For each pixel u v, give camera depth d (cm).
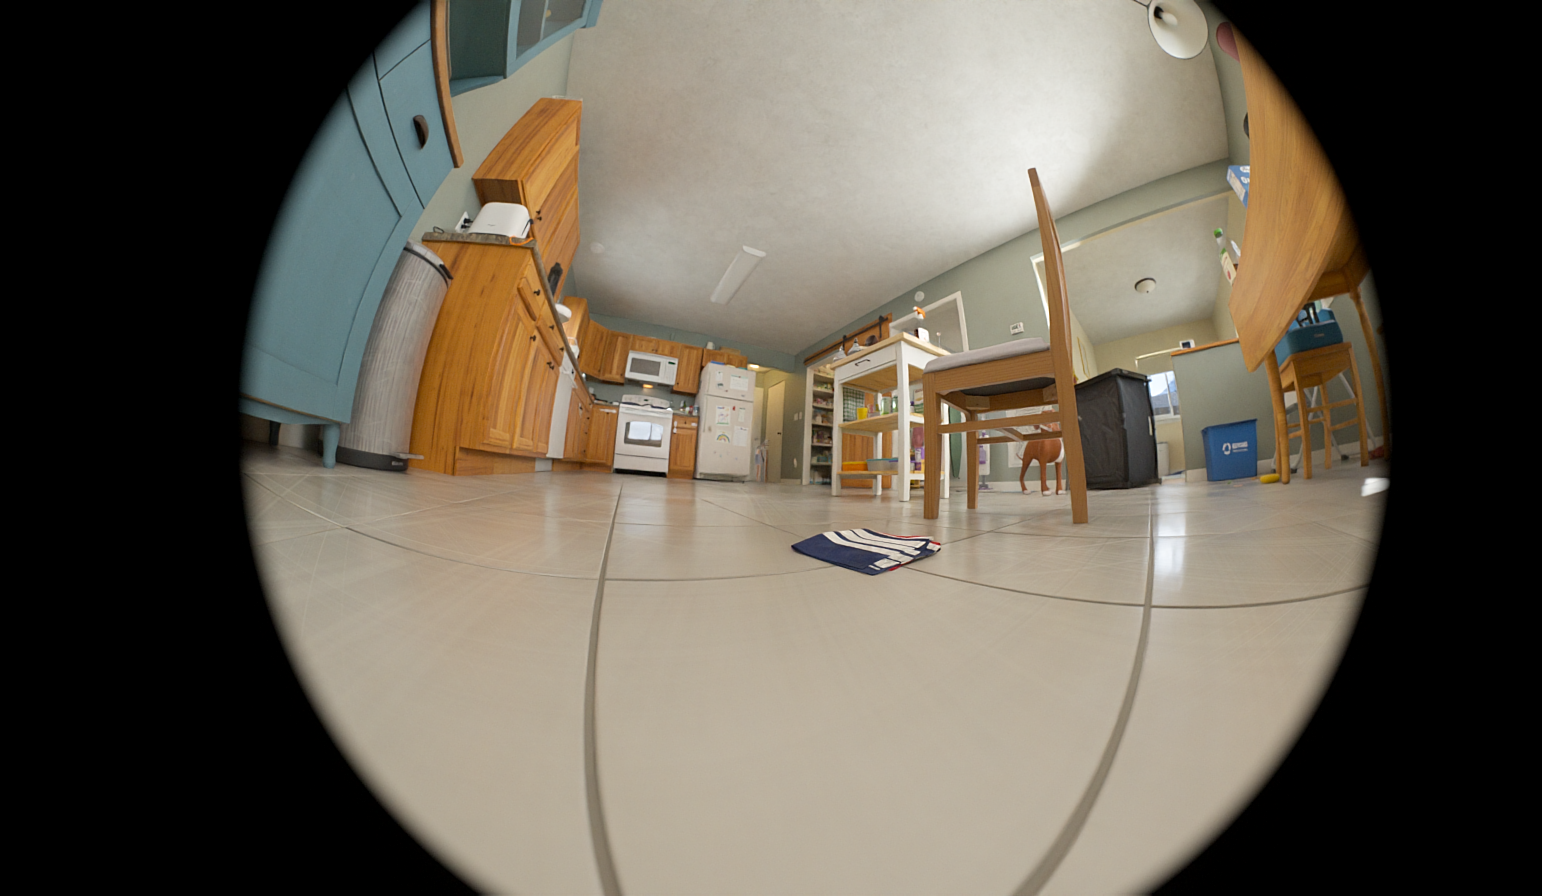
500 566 18.7
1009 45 75.4
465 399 67.3
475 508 34.9
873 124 160.9
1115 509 67.3
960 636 17.6
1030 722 7.8
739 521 72.6
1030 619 18.0
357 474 19.0
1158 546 26.0
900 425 165.9
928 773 6.5
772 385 695.4
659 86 118.2
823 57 110.3
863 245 301.6
